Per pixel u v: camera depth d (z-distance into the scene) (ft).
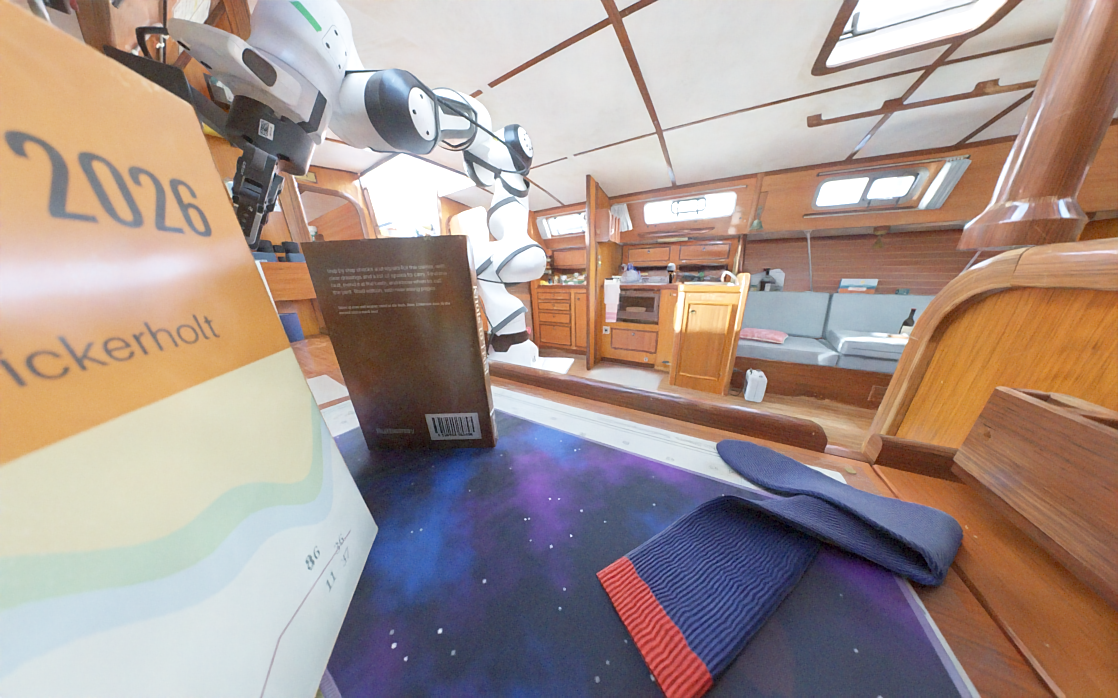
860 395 5.981
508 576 0.453
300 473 0.357
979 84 3.377
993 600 0.384
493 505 0.606
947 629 0.356
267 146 0.885
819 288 8.152
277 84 0.841
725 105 4.297
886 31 3.000
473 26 2.734
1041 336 0.528
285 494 0.325
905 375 0.869
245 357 0.300
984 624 0.357
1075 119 0.506
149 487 0.193
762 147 5.454
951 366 0.739
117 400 0.183
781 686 0.309
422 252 0.618
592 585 0.437
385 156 5.794
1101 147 3.793
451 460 0.763
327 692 0.309
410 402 0.754
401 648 0.355
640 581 0.431
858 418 5.626
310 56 0.913
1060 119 0.521
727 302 6.302
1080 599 0.371
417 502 0.614
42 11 0.789
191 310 0.246
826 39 2.922
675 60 3.363
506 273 2.110
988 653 0.326
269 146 0.889
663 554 0.475
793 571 0.432
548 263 11.485
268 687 0.252
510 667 0.338
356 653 0.348
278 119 0.936
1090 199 4.173
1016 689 0.291
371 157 5.793
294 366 0.379
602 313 9.532
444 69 3.345
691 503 0.597
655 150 5.836
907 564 0.431
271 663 0.261
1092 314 0.450
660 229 8.653
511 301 2.227
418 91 1.120
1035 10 2.406
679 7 2.641
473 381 0.739
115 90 0.199
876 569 0.434
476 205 9.742
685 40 3.051
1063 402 0.448
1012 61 3.030
